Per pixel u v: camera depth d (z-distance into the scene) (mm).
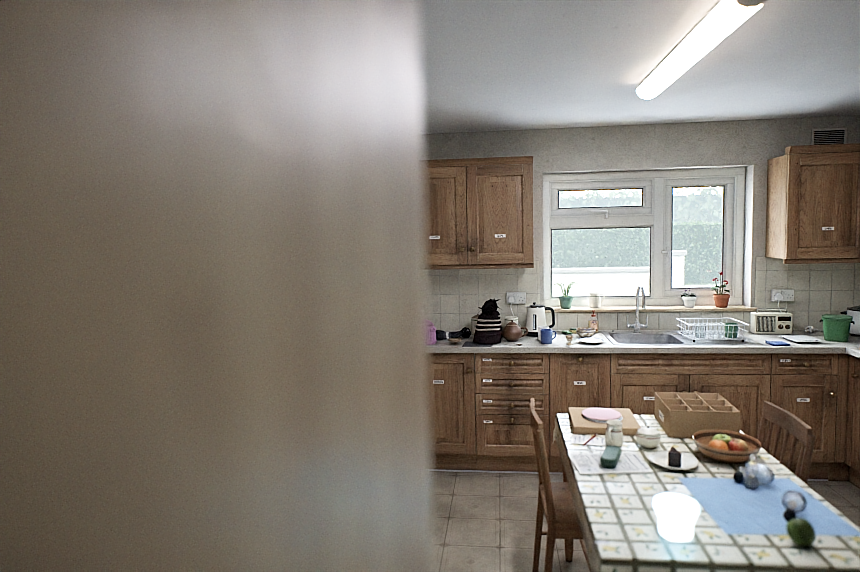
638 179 4414
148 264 123
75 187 102
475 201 4119
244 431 168
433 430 4012
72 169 101
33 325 92
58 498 97
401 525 424
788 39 2373
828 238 3869
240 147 167
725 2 1841
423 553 538
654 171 4393
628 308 4360
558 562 2939
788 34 2311
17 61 90
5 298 87
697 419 2548
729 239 4392
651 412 3828
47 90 96
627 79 2952
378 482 347
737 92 3299
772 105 3682
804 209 3872
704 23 2029
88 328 105
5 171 88
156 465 125
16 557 89
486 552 3046
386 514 370
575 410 2883
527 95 3251
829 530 1766
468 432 3983
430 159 4448
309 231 227
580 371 3859
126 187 116
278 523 192
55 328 97
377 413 347
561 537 2448
